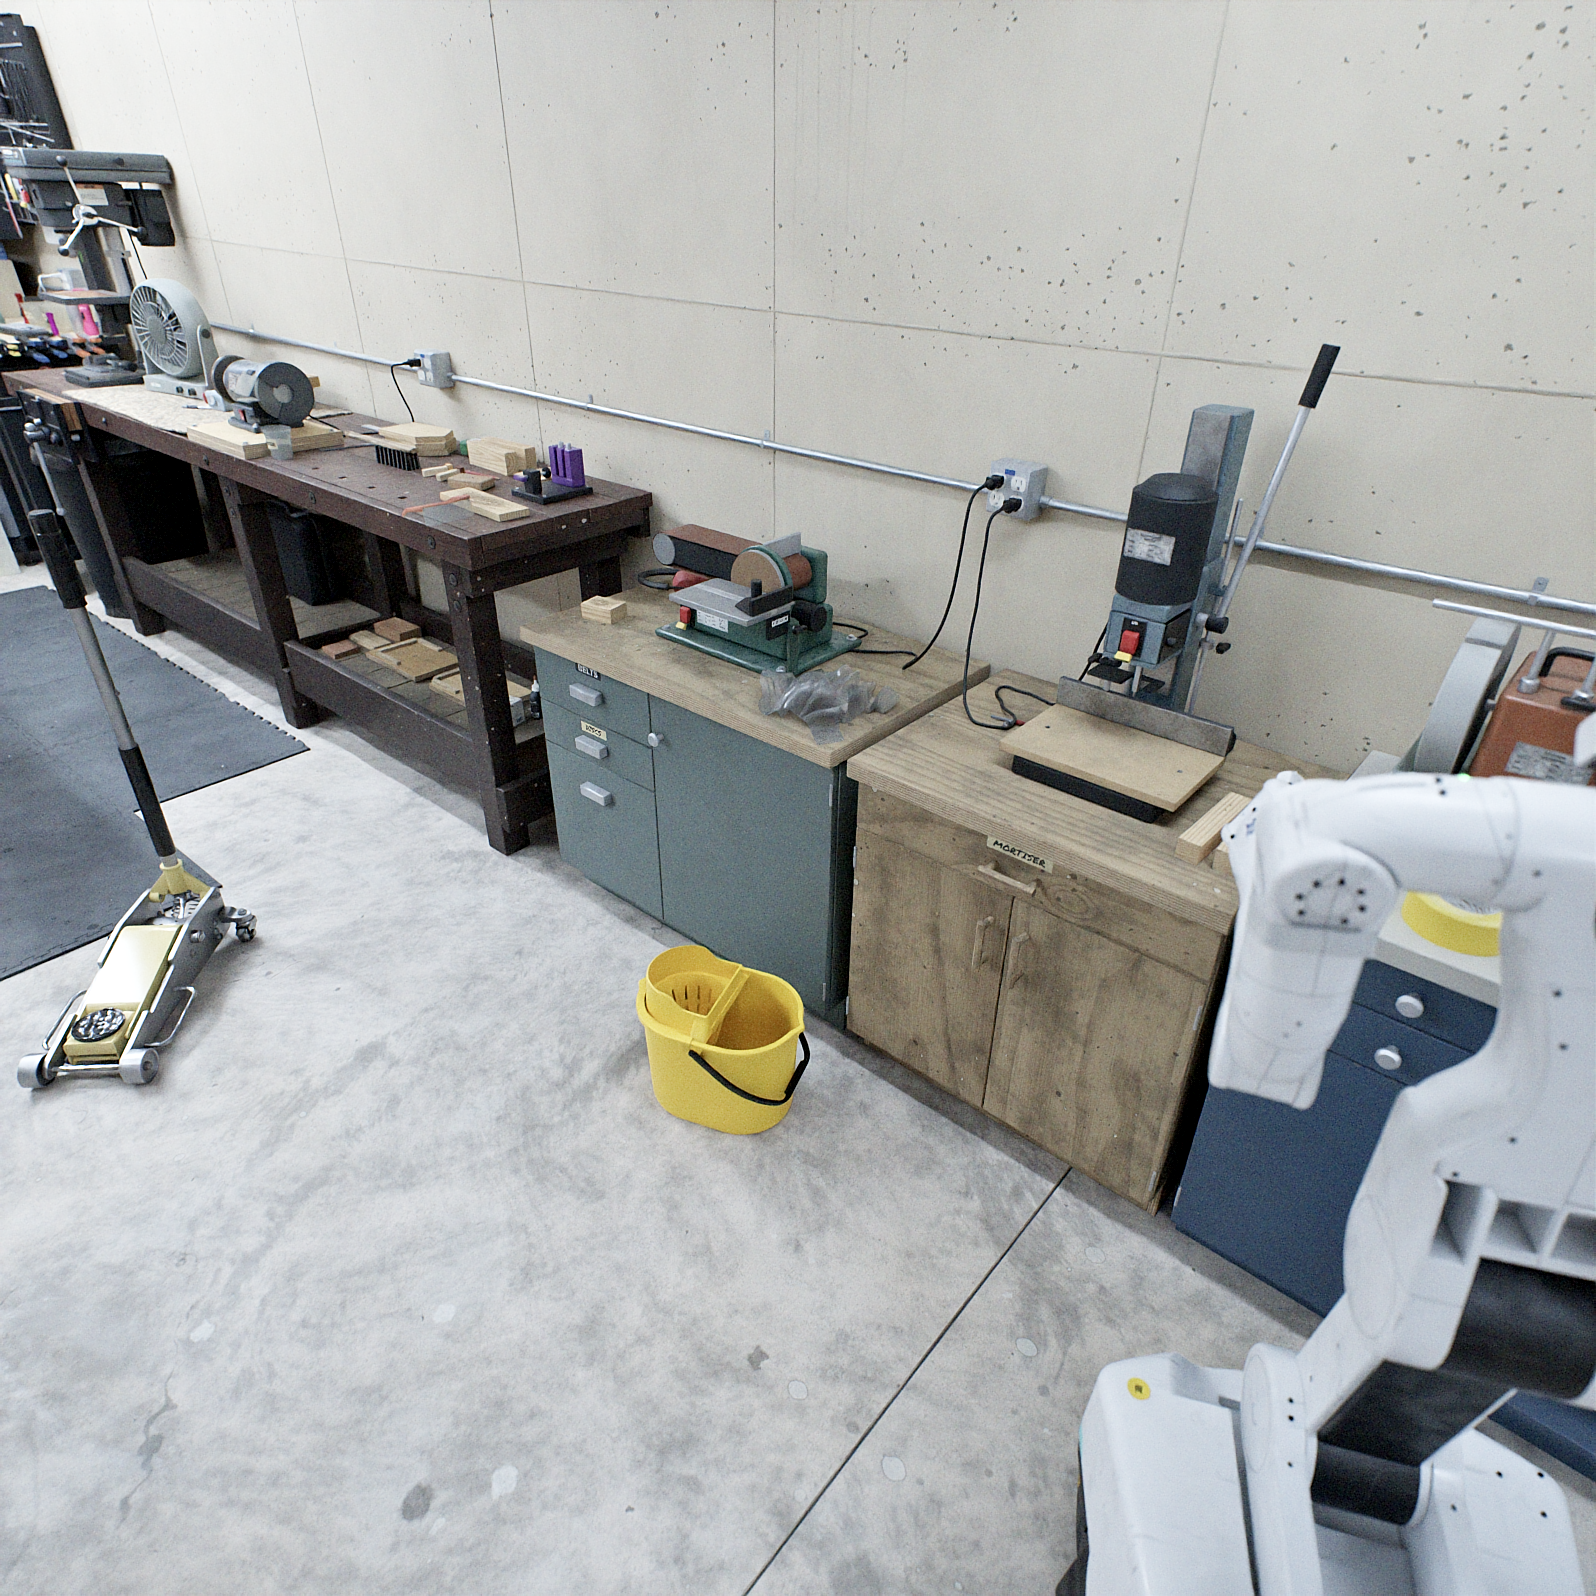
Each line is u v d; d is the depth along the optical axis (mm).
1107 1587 1279
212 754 3592
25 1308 1873
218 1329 1839
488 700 2849
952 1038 2128
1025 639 2314
